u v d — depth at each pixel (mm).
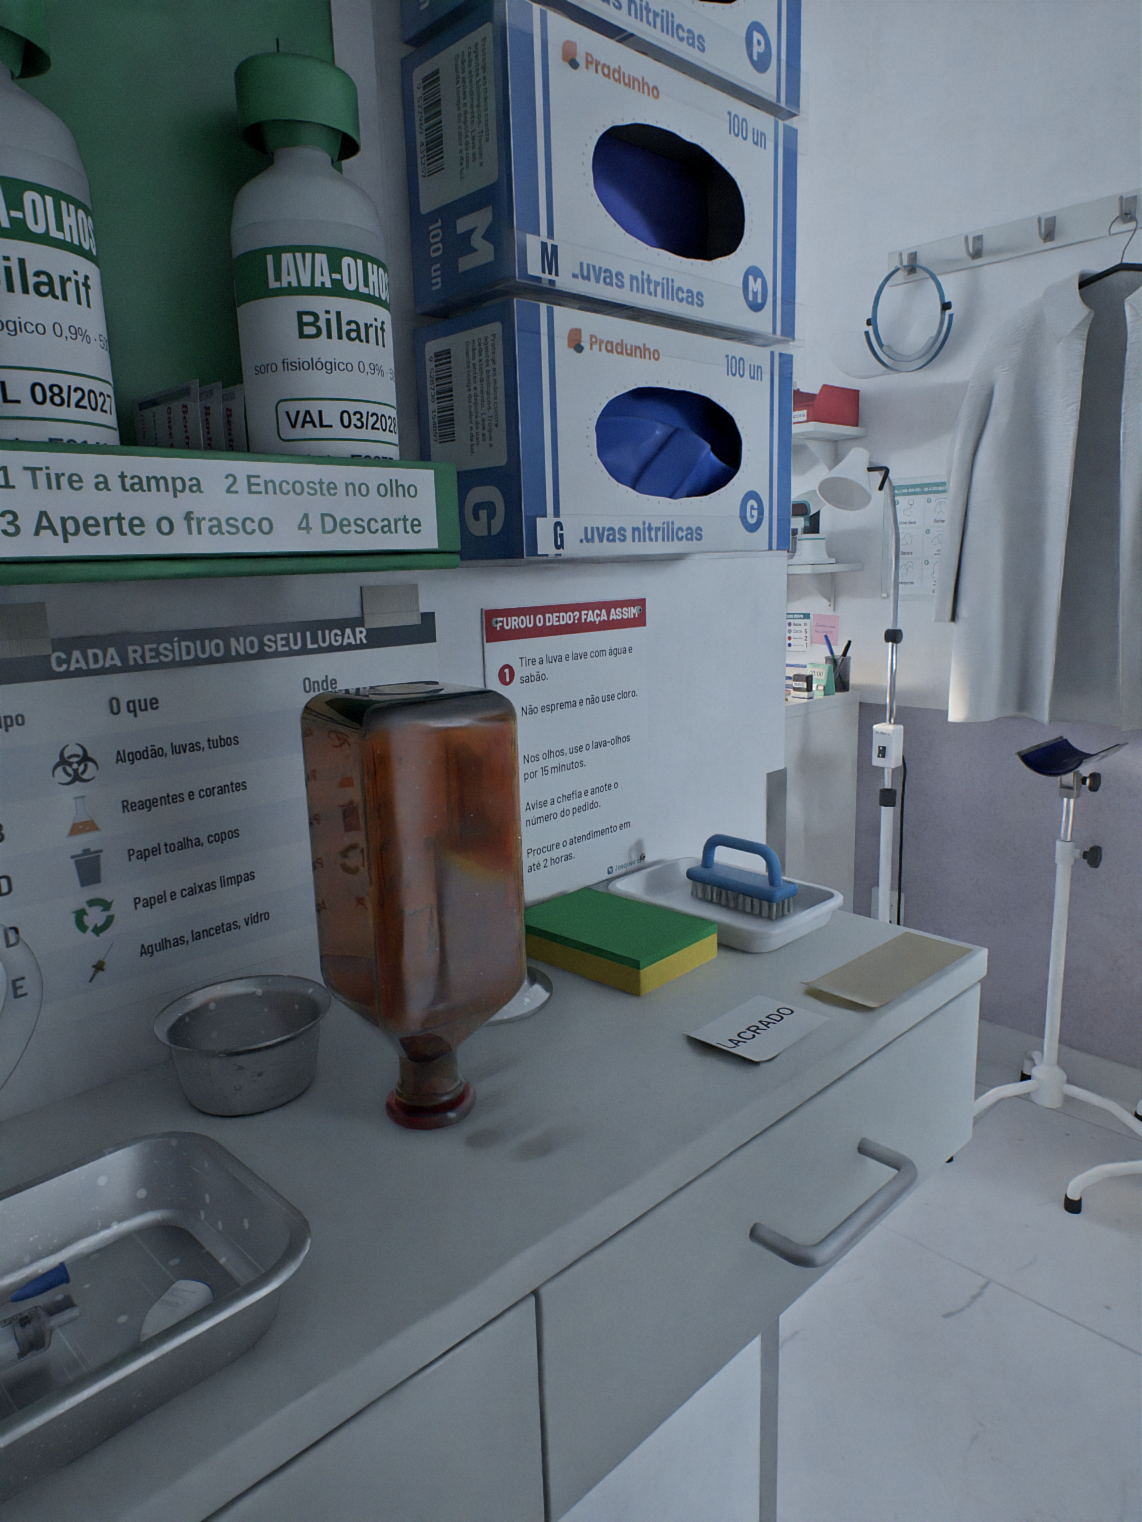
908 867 2458
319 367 437
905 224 2209
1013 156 2029
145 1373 286
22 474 350
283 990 503
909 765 2412
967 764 2307
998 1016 2352
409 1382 329
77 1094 476
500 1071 485
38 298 354
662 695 739
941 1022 583
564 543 522
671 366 570
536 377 503
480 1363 350
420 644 581
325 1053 508
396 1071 488
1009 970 2314
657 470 587
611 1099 457
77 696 454
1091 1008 2193
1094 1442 1360
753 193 601
